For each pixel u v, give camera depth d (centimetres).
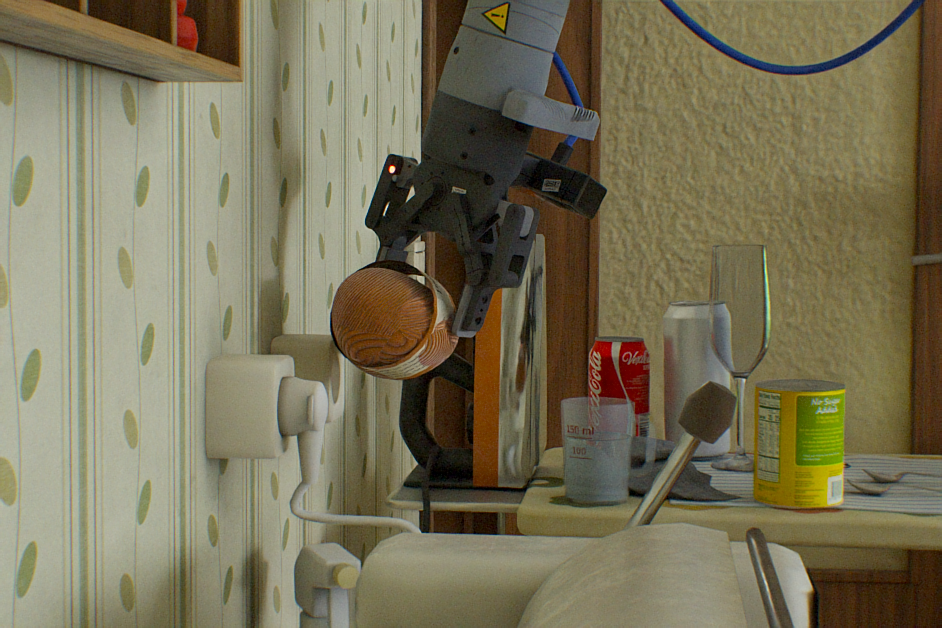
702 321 165.1
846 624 288.4
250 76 117.0
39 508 77.9
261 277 121.1
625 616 71.4
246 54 115.8
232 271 112.8
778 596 73.8
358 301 117.2
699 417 101.0
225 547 111.9
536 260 155.6
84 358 83.7
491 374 154.7
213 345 108.2
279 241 126.7
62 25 66.0
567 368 289.4
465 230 119.3
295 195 132.1
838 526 137.3
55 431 79.8
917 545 136.8
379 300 117.3
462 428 296.3
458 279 294.8
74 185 82.0
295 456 133.4
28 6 62.4
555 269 288.6
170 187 98.1
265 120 121.7
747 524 138.1
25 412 76.0
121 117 89.0
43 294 78.0
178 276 100.0
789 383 144.7
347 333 118.1
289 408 107.1
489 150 118.0
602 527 139.5
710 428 101.0
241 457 106.8
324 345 123.9
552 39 118.4
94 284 85.1
